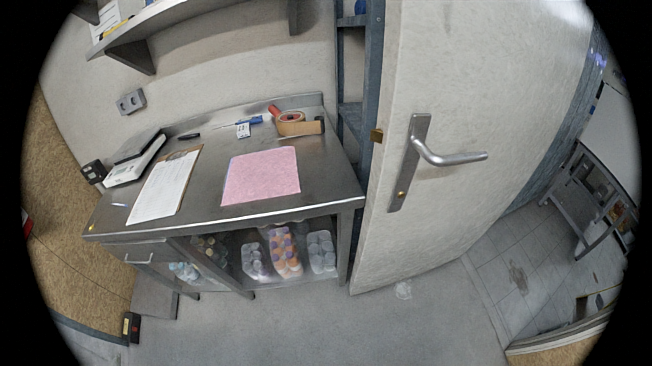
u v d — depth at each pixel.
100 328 0.378
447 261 1.036
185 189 0.441
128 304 0.721
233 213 0.387
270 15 0.508
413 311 0.885
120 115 0.537
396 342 0.767
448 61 0.197
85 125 0.454
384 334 0.809
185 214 0.382
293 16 0.456
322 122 0.579
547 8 0.107
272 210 0.393
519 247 1.045
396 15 0.162
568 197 1.309
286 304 0.954
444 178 0.374
